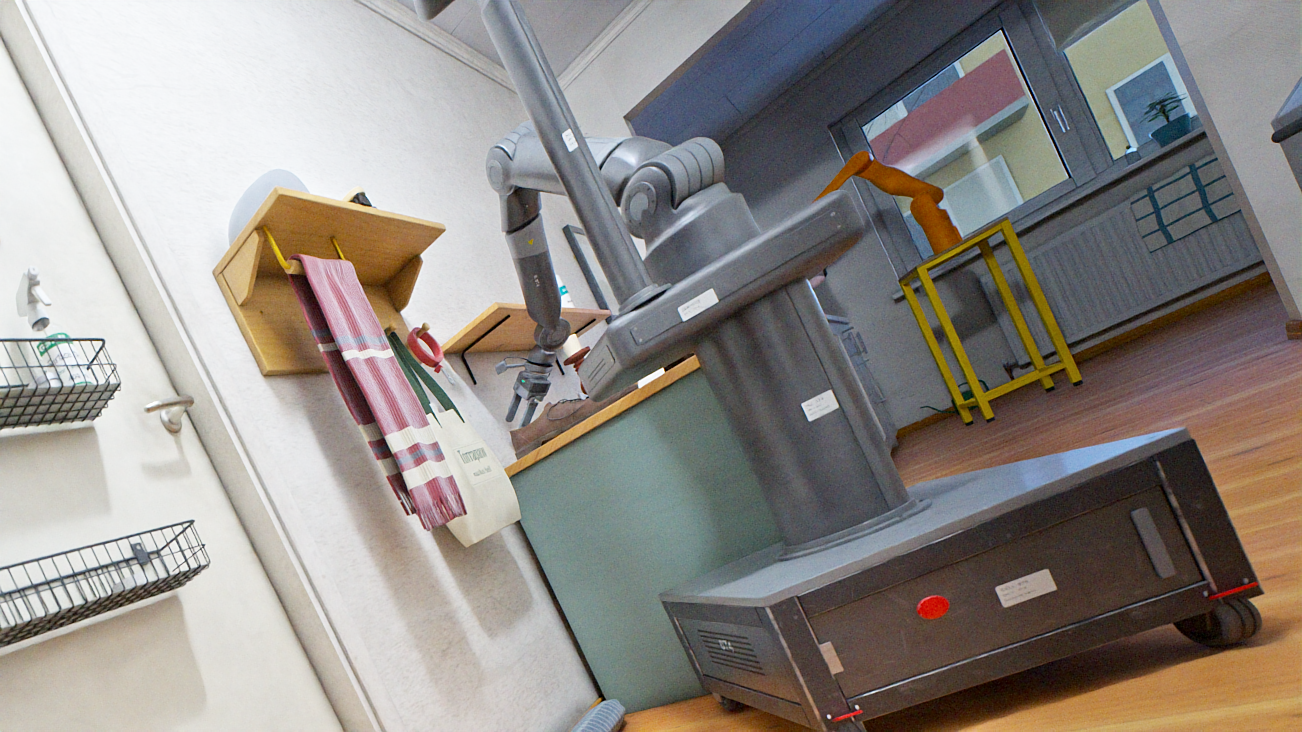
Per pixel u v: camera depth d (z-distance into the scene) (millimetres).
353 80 1977
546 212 2765
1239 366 2163
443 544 1551
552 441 1635
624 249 1110
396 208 1907
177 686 1075
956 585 943
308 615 1240
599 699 1795
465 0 2434
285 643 1248
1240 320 2869
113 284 1241
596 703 1776
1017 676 1041
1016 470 1024
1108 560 883
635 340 1114
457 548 1583
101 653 1009
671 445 1484
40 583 974
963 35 3890
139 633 1060
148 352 1246
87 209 1256
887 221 4317
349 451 1428
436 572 1500
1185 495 845
